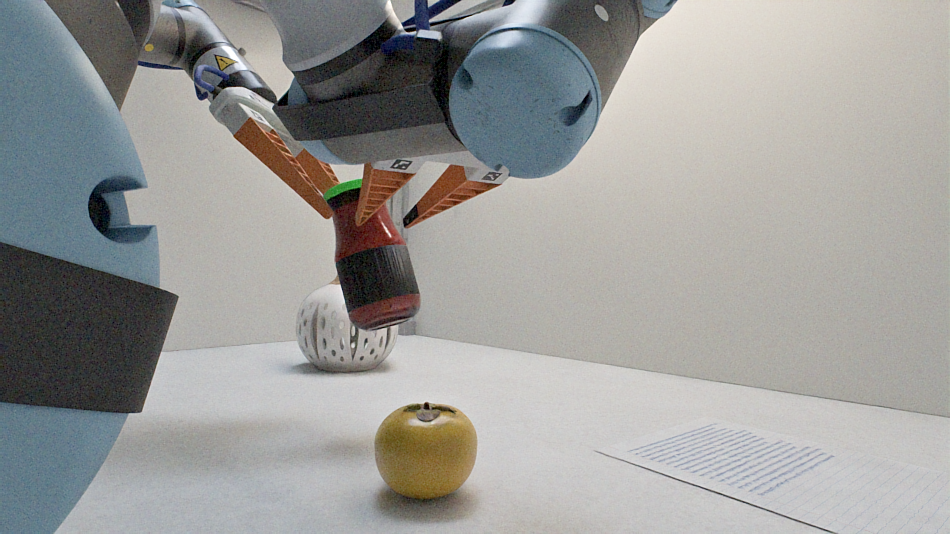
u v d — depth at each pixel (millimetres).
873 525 372
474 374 877
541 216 1105
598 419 627
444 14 2141
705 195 878
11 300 55
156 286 70
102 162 63
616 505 397
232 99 542
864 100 732
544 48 208
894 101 710
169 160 1029
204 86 545
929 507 403
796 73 789
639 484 437
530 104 216
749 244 831
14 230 56
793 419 645
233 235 1119
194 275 1066
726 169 856
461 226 1264
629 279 969
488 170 446
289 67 274
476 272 1229
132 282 65
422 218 532
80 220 61
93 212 74
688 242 896
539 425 597
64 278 59
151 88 1005
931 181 683
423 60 243
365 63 266
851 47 743
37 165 57
